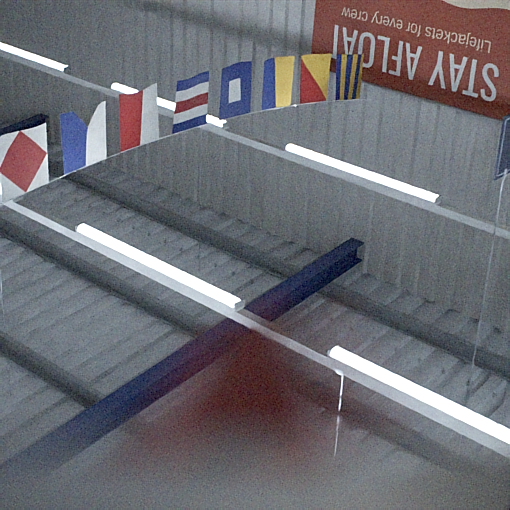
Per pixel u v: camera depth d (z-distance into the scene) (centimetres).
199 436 9.0
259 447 9.4
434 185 924.1
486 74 841.2
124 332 933.3
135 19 1123.6
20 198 751.9
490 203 890.0
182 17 1069.0
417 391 541.1
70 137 671.3
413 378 872.5
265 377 10.4
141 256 667.3
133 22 1124.4
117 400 795.3
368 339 916.5
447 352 893.7
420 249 956.3
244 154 1076.5
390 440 797.7
